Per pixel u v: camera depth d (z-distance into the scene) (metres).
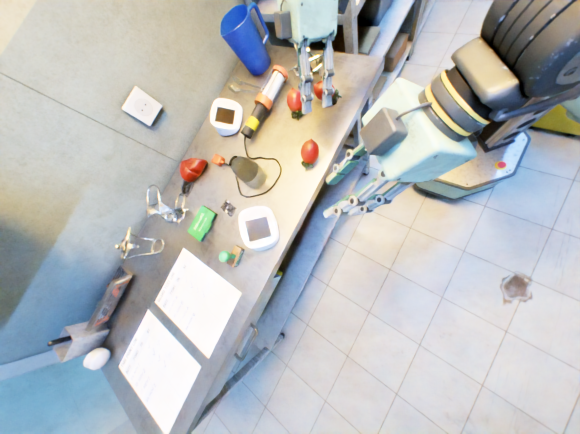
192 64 0.696
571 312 0.931
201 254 0.660
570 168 1.052
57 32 0.445
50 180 0.530
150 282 0.706
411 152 0.180
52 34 0.441
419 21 1.290
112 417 1.422
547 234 1.022
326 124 0.619
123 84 0.571
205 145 0.779
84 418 1.350
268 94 0.667
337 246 1.357
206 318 0.596
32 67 0.438
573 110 0.174
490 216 1.117
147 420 0.583
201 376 0.560
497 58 0.143
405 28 1.370
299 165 0.616
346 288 1.276
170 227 0.737
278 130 0.676
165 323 0.643
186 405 0.555
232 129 0.715
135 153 0.665
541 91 0.135
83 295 0.714
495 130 0.883
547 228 1.027
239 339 0.576
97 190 0.622
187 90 0.717
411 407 1.038
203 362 0.568
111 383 0.658
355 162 0.299
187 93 0.721
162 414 0.570
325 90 0.423
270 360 1.327
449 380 1.015
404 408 1.047
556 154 1.085
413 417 1.027
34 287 0.594
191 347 0.592
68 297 0.678
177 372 0.586
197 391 0.554
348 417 1.116
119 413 1.460
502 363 0.966
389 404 1.071
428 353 1.067
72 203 0.586
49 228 0.567
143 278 0.722
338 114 0.613
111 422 1.396
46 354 0.690
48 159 0.512
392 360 1.111
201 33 0.679
